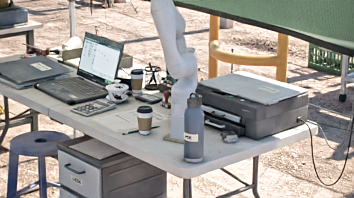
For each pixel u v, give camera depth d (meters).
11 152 3.846
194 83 2.996
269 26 3.485
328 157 4.891
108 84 3.622
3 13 4.683
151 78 3.712
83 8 9.462
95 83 3.797
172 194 4.345
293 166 4.746
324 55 7.058
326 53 7.428
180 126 3.017
